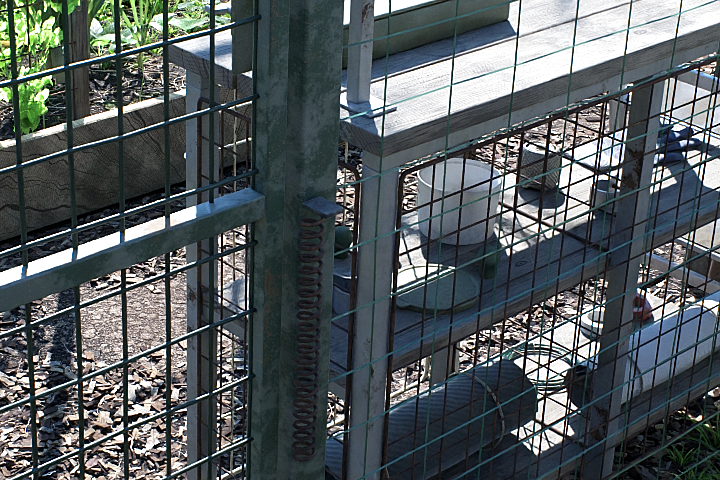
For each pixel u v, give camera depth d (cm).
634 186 216.7
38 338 291.4
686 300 313.6
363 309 187.0
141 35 380.0
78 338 146.1
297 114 153.8
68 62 134.3
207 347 214.8
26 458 258.1
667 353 250.2
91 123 327.4
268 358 162.5
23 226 137.2
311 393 163.8
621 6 218.1
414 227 229.8
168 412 157.0
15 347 288.4
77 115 347.2
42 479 253.8
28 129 328.9
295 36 150.7
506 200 239.2
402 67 192.9
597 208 210.8
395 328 204.0
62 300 304.1
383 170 178.4
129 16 414.7
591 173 249.3
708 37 212.4
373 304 174.5
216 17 404.6
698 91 277.3
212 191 151.1
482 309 209.4
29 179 321.5
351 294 186.9
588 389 235.9
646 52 203.5
